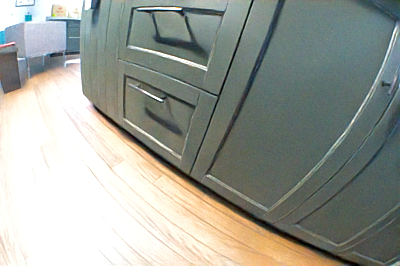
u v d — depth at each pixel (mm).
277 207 398
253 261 389
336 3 140
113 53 508
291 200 363
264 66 282
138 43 430
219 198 609
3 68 545
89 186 467
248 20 248
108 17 444
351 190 254
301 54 230
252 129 357
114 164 598
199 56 349
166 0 309
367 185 222
